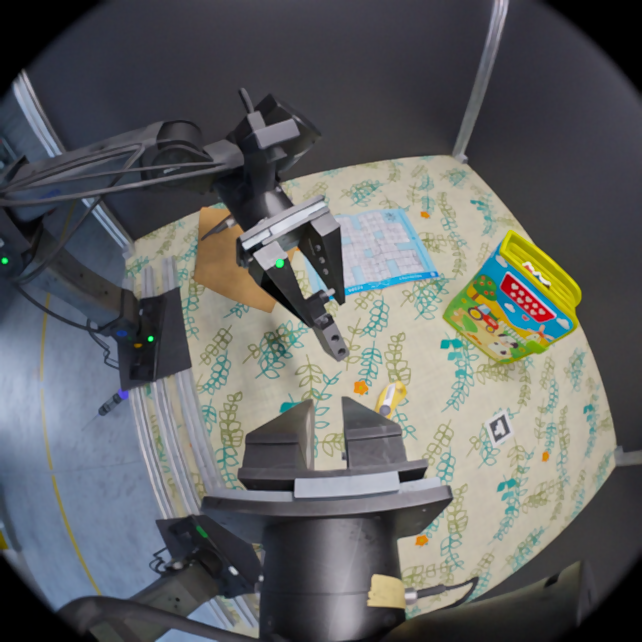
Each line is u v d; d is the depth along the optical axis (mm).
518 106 428
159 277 610
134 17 136
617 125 178
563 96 273
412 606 325
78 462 1141
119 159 164
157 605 147
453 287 582
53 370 1371
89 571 794
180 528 364
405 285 585
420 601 329
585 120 260
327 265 289
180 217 675
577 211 431
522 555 339
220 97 413
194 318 566
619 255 343
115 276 1637
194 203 655
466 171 747
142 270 585
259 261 242
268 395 506
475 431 467
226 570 336
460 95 538
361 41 361
